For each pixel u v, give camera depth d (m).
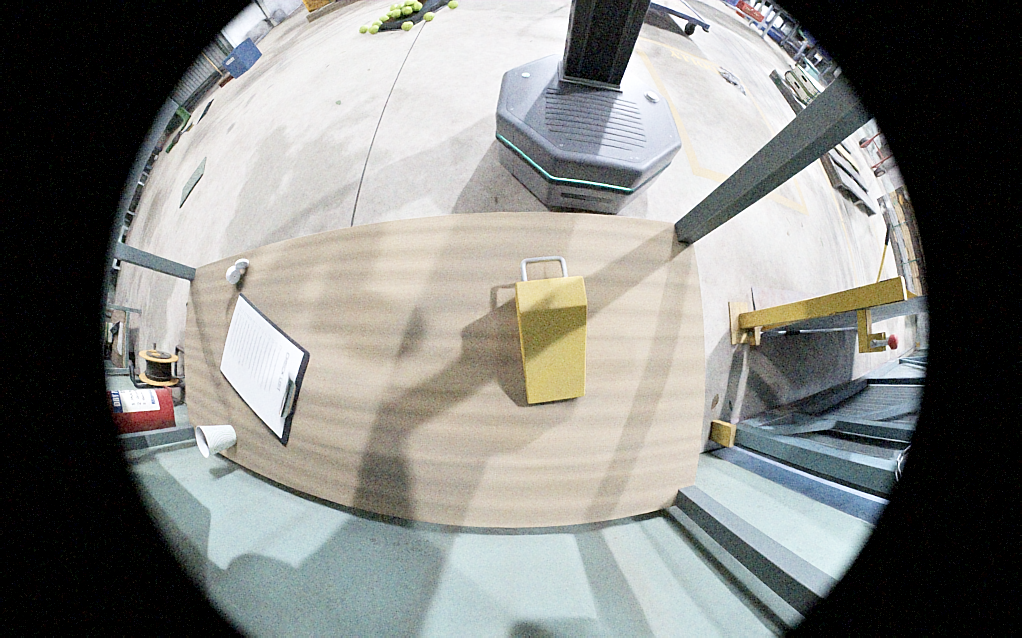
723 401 0.719
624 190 0.615
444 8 0.953
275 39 1.093
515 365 0.448
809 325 0.596
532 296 0.362
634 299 0.457
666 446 0.431
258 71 0.987
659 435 0.434
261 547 0.219
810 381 0.717
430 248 0.467
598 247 0.467
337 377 0.445
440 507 0.422
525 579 0.300
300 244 0.472
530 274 0.462
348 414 0.439
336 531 0.354
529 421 0.439
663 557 0.301
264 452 0.426
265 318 0.453
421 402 0.442
